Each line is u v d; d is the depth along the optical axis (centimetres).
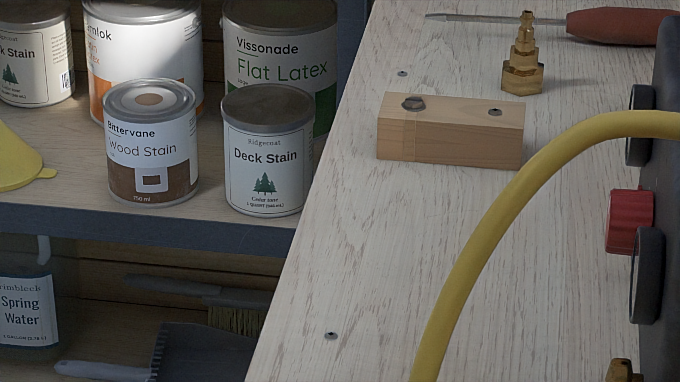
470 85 110.8
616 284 87.9
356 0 157.4
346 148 102.1
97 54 184.9
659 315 66.6
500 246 91.4
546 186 97.9
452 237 92.2
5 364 209.2
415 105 100.0
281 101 170.2
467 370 80.5
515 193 61.7
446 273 88.7
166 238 172.3
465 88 110.4
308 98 170.8
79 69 205.4
